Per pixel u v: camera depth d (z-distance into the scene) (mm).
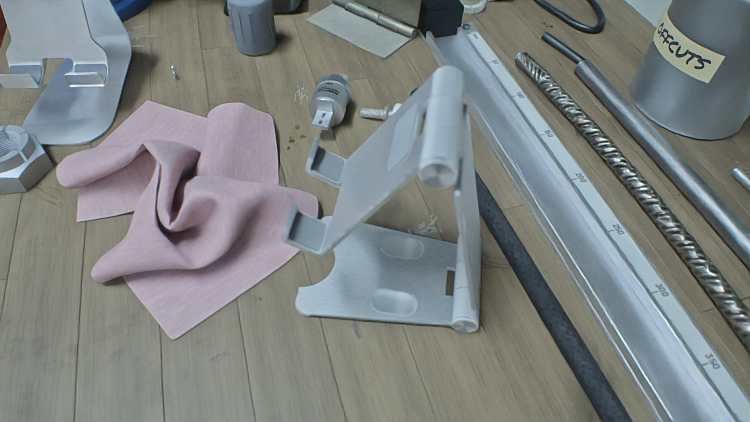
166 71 449
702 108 395
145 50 468
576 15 534
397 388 279
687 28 372
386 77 453
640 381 278
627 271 320
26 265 318
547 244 344
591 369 275
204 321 299
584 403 276
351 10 515
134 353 285
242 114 377
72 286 310
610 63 481
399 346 294
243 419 265
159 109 414
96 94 422
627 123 412
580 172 382
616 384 284
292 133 403
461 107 222
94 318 298
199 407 268
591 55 488
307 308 302
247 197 310
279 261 326
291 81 445
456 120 213
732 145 414
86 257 324
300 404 271
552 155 380
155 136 394
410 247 334
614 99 424
